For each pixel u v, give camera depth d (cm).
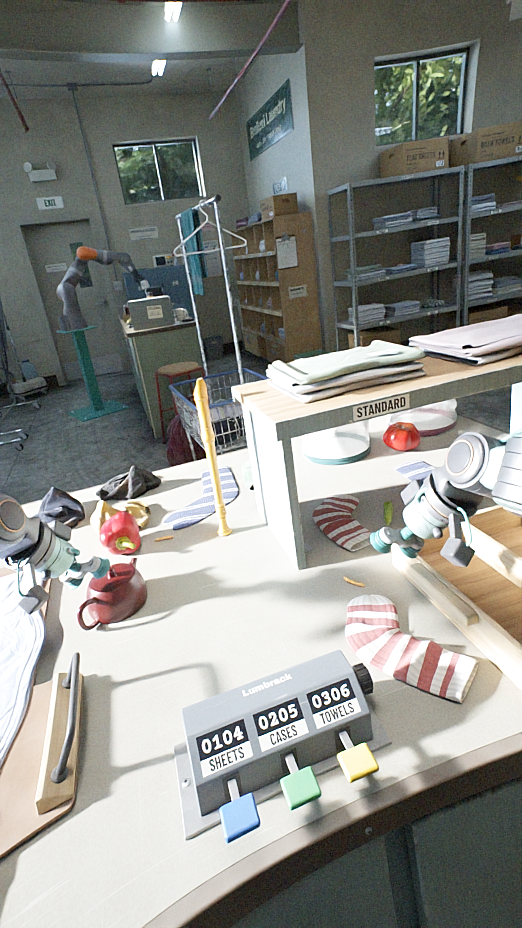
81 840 51.3
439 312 518.1
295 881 48.2
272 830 49.0
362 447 127.8
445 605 66.2
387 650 64.9
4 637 78.3
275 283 524.1
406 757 53.2
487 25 499.2
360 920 54.9
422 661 62.1
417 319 566.9
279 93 519.8
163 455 379.0
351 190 454.9
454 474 58.3
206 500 111.8
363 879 53.9
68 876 49.3
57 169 613.9
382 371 82.0
